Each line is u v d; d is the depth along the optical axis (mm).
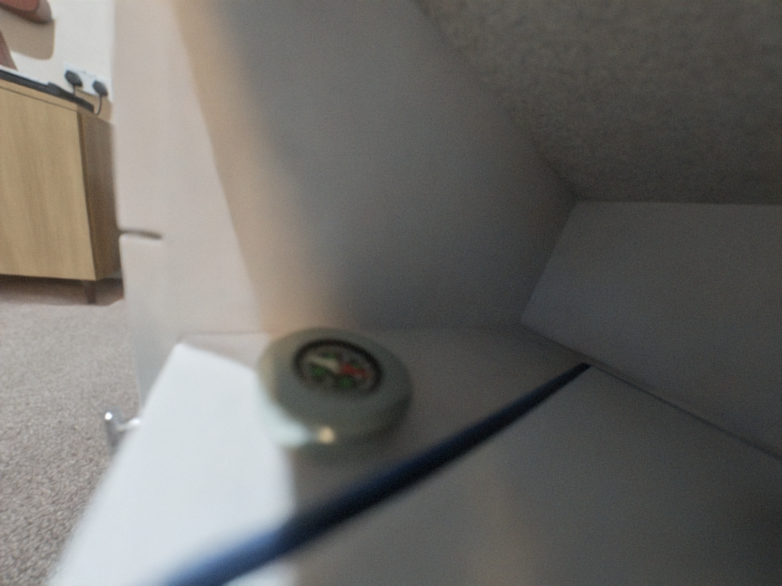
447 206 166
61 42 732
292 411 66
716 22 74
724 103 101
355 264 146
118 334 712
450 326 236
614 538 50
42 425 406
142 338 109
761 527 61
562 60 108
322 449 63
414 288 183
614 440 89
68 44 742
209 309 111
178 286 100
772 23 69
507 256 241
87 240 712
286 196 109
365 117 112
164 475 52
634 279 230
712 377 180
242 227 105
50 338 610
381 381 98
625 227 239
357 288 154
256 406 75
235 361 100
